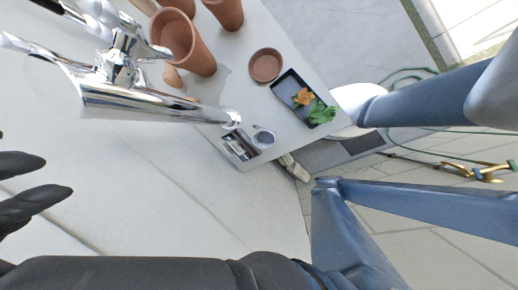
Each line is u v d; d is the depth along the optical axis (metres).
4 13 0.264
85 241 0.158
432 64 0.795
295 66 0.350
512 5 0.647
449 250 0.382
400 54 0.809
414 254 0.412
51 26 0.328
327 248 0.129
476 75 0.316
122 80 0.127
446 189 0.204
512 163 0.434
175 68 0.429
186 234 0.245
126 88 0.135
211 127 0.492
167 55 0.139
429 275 0.359
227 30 0.347
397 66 0.835
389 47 0.807
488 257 0.338
